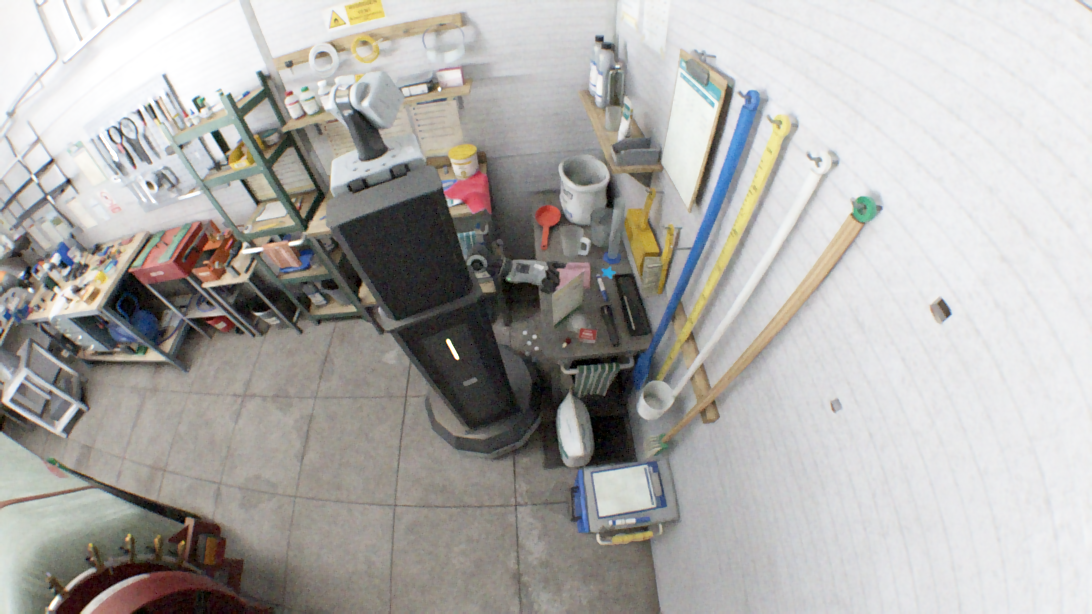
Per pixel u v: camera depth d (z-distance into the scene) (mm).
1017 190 139
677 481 1053
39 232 1468
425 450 1701
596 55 1209
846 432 373
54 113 912
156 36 905
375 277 712
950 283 224
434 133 1554
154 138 1229
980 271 188
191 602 702
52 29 583
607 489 1090
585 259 1537
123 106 1071
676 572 1015
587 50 1294
